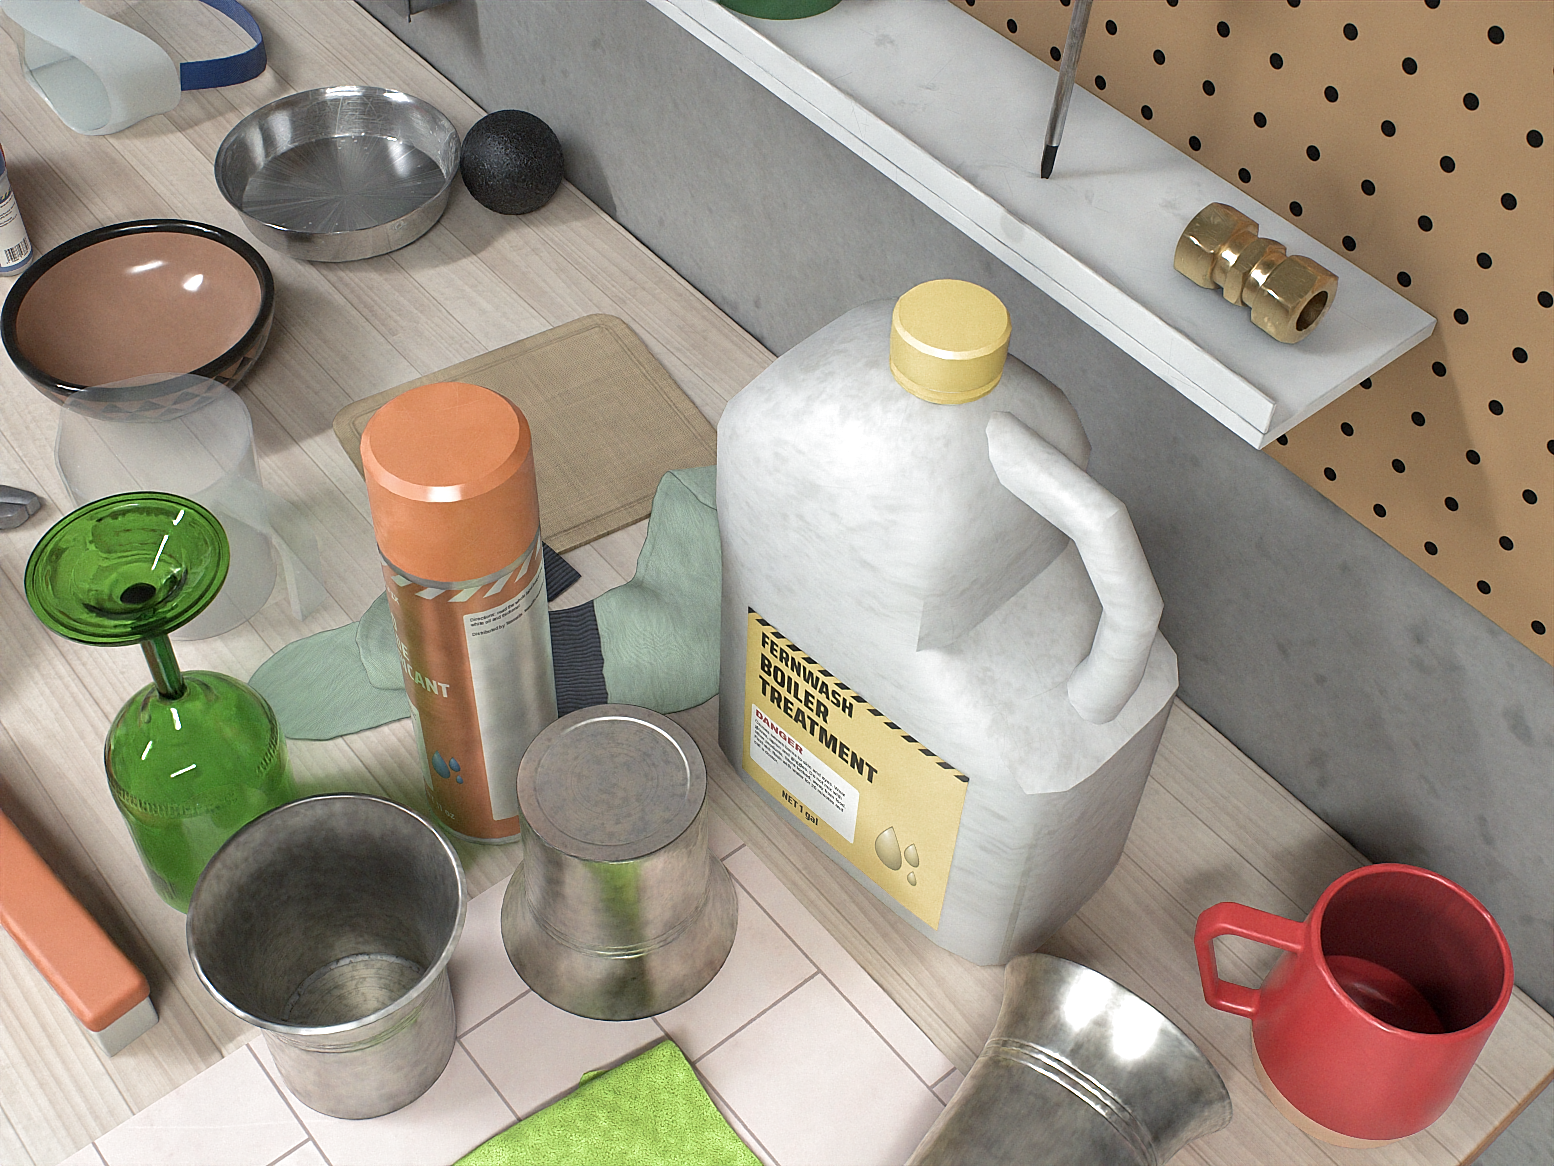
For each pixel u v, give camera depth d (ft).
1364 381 2.261
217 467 3.232
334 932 2.522
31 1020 2.520
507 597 2.339
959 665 2.272
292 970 2.507
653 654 2.961
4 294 3.516
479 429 2.232
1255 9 2.116
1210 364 1.994
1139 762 2.429
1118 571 2.113
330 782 2.802
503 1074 2.490
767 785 2.723
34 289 3.253
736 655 2.592
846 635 2.318
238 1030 2.524
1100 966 2.643
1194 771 2.877
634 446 3.289
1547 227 1.944
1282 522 2.610
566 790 2.382
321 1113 2.439
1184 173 2.287
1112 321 2.090
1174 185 2.270
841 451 2.176
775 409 2.230
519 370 3.410
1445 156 2.005
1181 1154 2.457
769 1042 2.537
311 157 3.771
